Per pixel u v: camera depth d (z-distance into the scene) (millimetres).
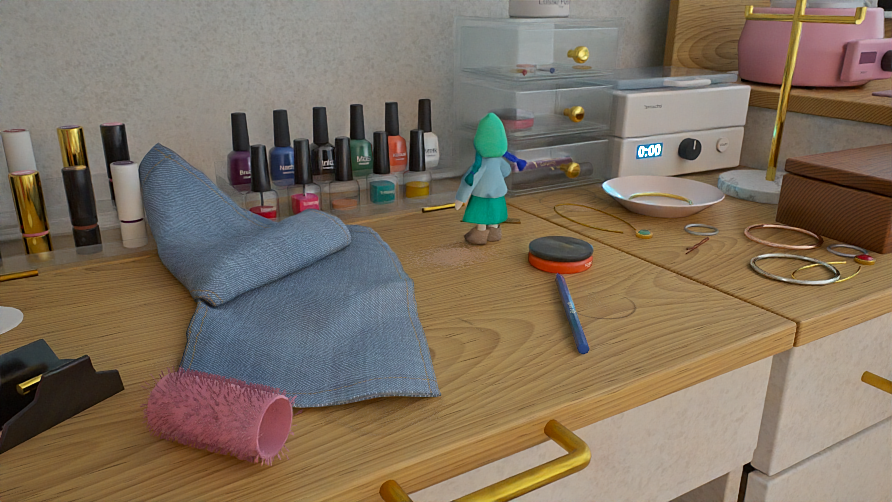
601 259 608
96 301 517
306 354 436
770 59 923
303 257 556
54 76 678
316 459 344
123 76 708
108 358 437
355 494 331
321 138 721
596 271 581
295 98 805
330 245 582
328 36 804
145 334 468
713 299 530
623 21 1025
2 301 516
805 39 891
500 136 602
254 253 524
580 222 701
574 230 686
